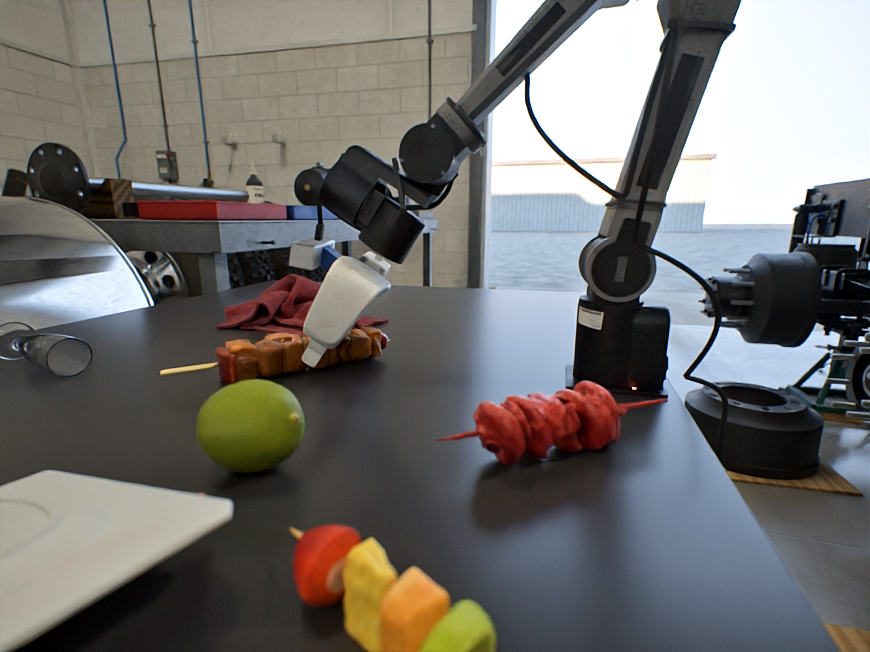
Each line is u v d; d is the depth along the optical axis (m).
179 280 2.467
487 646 0.171
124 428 0.399
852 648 1.059
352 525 0.273
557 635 0.202
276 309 0.745
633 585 0.229
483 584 0.229
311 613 0.213
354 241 4.685
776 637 0.203
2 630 0.152
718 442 0.490
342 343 0.556
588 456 0.351
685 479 0.322
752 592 0.226
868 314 2.151
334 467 0.335
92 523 0.208
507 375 0.531
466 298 1.040
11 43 4.496
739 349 3.448
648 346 0.469
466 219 4.350
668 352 3.368
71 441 0.376
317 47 4.366
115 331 0.735
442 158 0.467
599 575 0.235
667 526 0.273
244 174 4.839
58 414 0.427
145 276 2.432
